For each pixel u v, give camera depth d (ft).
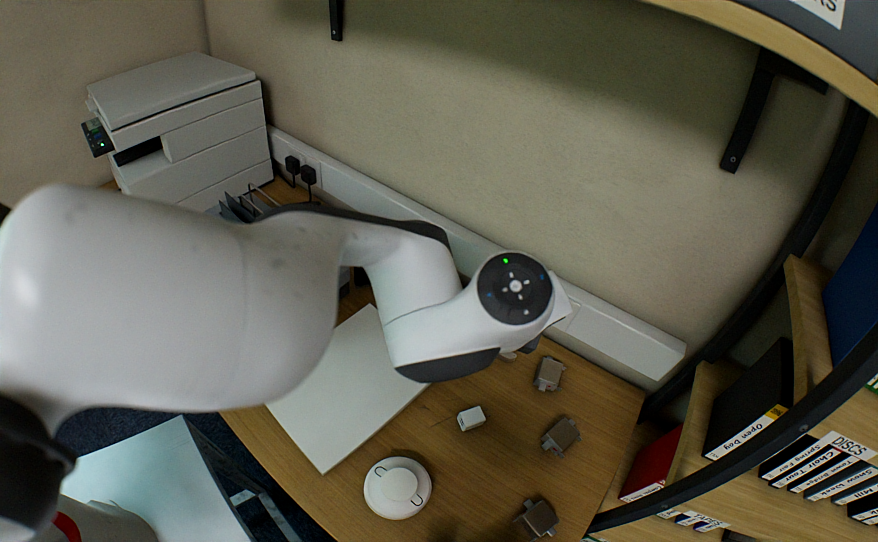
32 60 2.615
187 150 2.884
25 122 2.766
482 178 2.209
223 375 0.457
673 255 1.493
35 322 0.294
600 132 1.585
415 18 2.062
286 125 3.558
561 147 1.766
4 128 2.587
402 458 1.534
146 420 3.844
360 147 2.904
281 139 3.500
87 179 3.551
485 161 2.144
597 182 1.689
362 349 2.163
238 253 0.542
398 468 1.429
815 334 0.557
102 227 0.394
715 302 1.359
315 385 1.941
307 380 1.966
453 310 1.023
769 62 0.773
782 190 0.975
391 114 2.526
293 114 3.390
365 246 1.045
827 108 0.699
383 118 2.596
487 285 0.980
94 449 3.250
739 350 1.271
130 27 3.325
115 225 0.411
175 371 0.406
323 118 3.088
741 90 1.021
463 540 1.206
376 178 2.922
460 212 2.448
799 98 0.809
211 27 3.914
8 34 2.302
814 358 0.489
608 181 1.643
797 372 0.520
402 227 1.220
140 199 0.501
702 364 1.333
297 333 0.561
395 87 2.399
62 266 0.331
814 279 0.750
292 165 3.345
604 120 1.548
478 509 1.347
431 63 2.124
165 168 2.784
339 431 1.706
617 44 1.364
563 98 1.656
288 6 2.807
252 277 0.532
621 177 1.585
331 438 1.669
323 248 0.773
